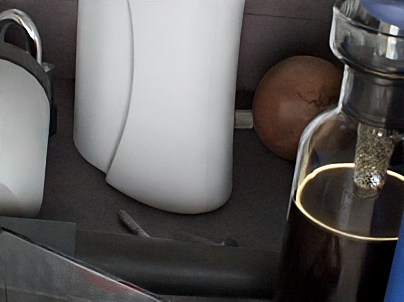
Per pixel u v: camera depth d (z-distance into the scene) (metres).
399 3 0.299
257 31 0.792
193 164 0.631
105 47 0.634
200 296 0.548
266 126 0.689
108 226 0.623
